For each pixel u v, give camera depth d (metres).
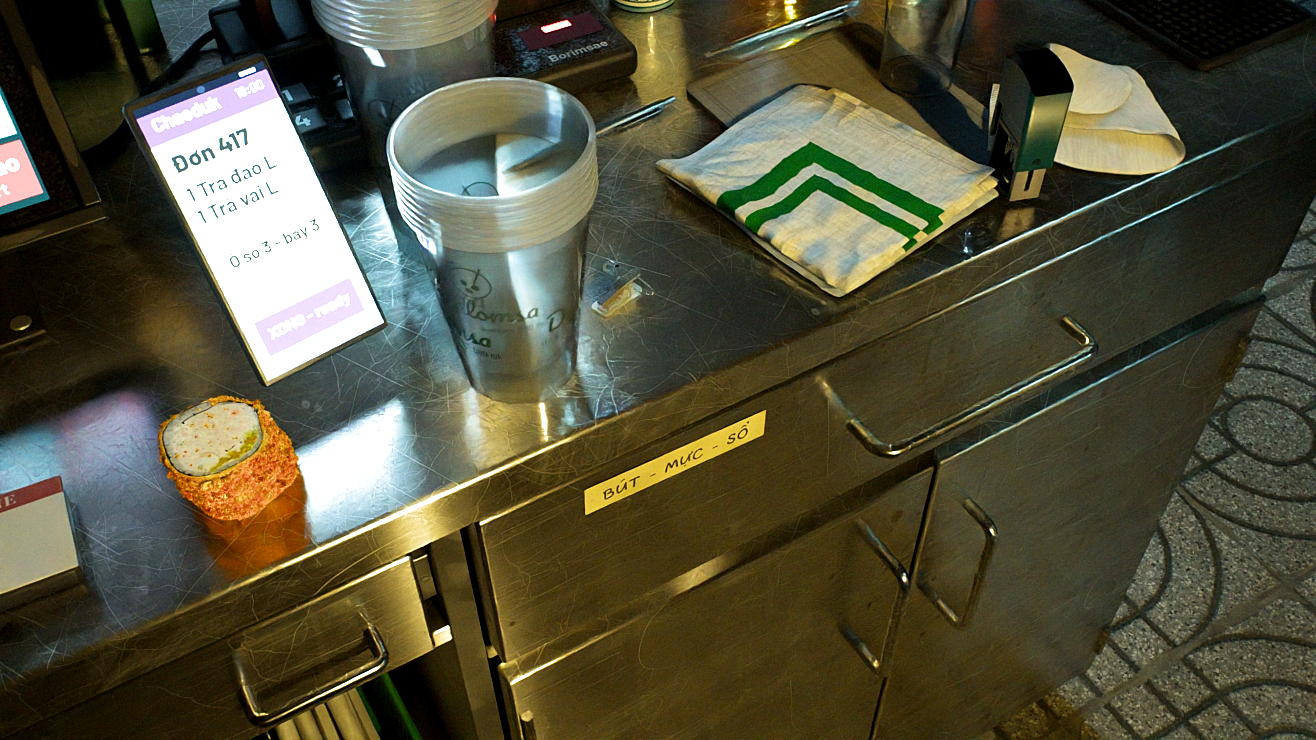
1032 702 1.395
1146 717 1.520
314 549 0.589
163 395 0.657
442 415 0.645
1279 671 1.562
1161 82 0.847
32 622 0.562
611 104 0.837
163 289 0.714
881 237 0.721
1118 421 1.006
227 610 0.582
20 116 0.645
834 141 0.785
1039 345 0.848
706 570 0.826
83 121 0.830
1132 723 1.515
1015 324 0.812
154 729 0.629
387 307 0.702
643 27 0.903
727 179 0.761
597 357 0.673
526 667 0.777
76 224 0.653
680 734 0.950
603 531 0.713
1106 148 0.792
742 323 0.690
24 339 0.682
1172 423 1.071
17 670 0.545
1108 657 1.578
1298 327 1.983
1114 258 0.824
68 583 0.572
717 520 0.773
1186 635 1.599
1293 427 1.839
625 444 0.663
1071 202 0.760
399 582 0.657
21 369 0.672
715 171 0.767
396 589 0.659
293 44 0.804
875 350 0.742
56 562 0.567
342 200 0.769
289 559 0.585
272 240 0.614
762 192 0.753
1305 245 2.119
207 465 0.571
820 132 0.791
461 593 0.716
